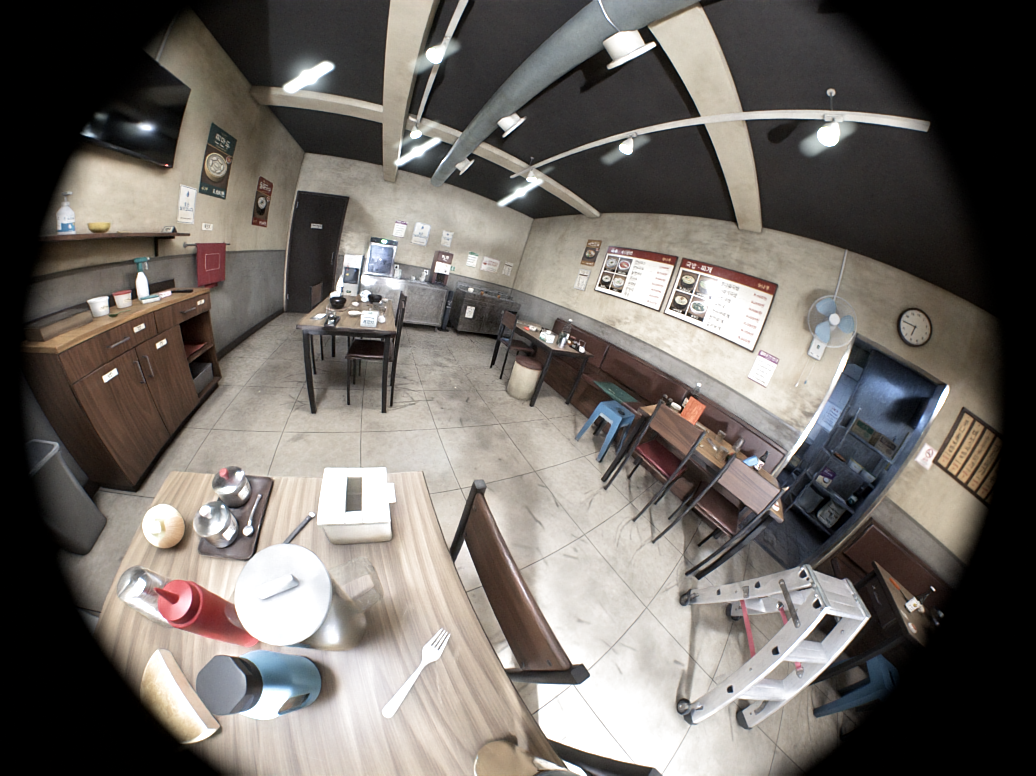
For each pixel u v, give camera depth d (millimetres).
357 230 2911
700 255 1814
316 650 123
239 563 156
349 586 237
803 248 914
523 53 599
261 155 979
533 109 1132
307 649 117
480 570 367
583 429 2136
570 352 2405
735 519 895
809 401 988
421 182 3003
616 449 2158
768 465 1196
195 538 125
